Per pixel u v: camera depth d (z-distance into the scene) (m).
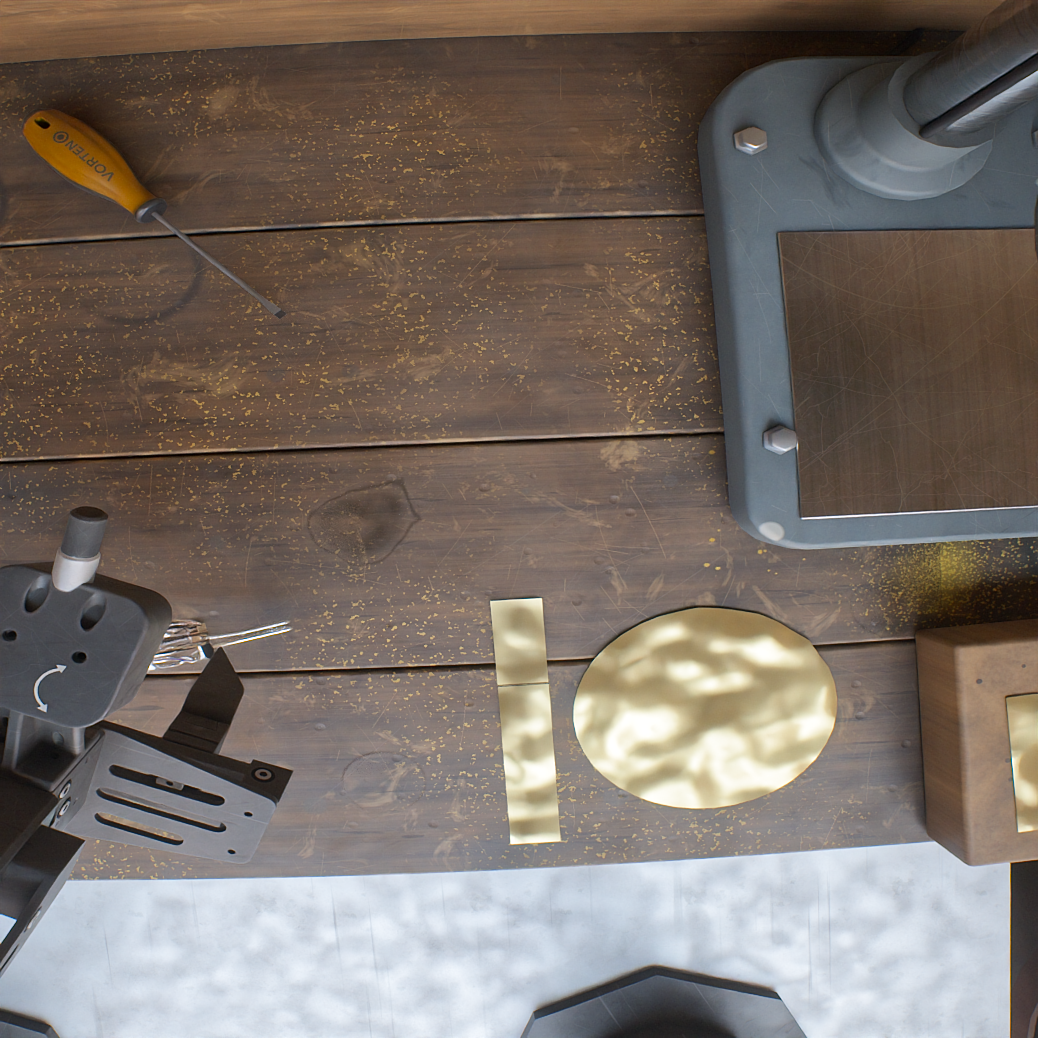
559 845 0.440
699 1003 0.502
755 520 0.410
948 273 0.406
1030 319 0.406
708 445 0.441
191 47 0.435
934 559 0.441
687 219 0.440
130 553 0.441
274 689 0.440
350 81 0.441
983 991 0.511
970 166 0.398
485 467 0.441
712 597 0.441
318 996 0.511
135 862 0.440
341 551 0.441
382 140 0.441
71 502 0.441
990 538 0.411
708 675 0.439
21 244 0.443
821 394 0.406
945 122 0.347
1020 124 0.408
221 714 0.306
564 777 0.440
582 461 0.441
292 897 0.511
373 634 0.441
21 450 0.440
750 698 0.439
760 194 0.408
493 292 0.440
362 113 0.441
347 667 0.441
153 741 0.286
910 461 0.406
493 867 0.440
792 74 0.408
